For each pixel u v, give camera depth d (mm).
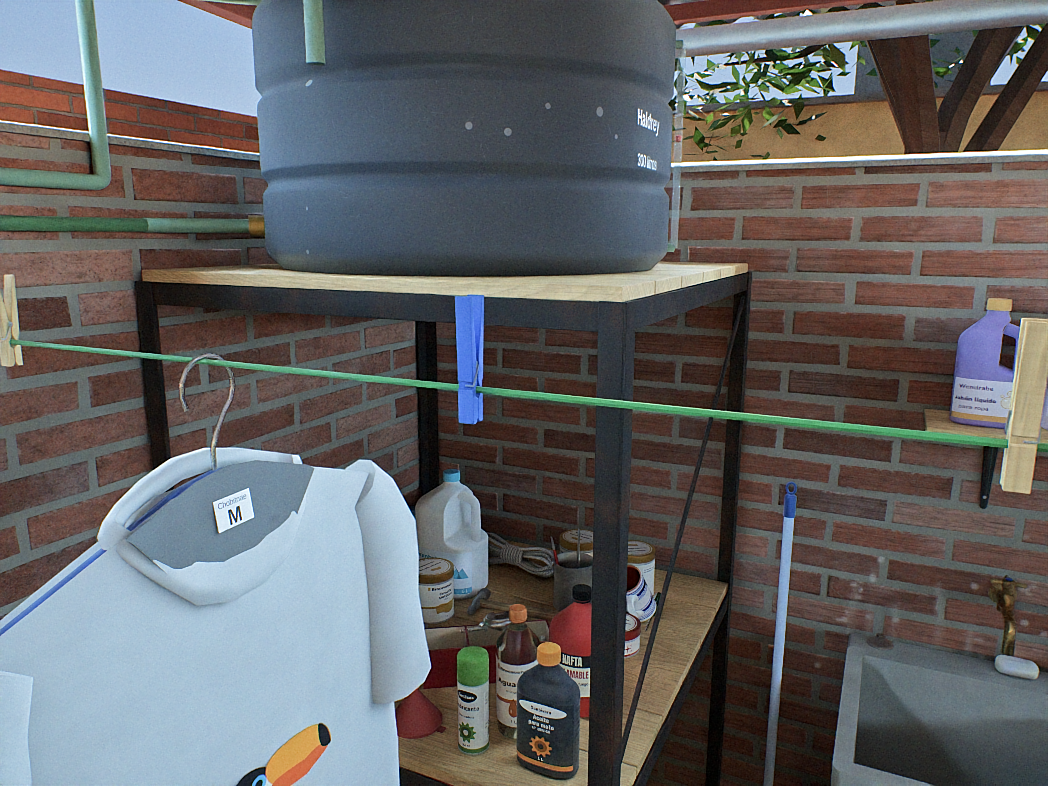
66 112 2626
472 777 1289
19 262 1224
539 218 1199
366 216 1198
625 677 1582
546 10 1140
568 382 2129
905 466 1796
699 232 1901
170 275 1371
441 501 1890
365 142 1174
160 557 489
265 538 575
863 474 1836
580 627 1428
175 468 532
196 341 1550
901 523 1821
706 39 2066
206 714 536
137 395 1440
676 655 1665
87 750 450
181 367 1525
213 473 529
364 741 730
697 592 1959
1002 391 1552
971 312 1682
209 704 538
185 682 517
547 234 1208
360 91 1161
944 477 1762
